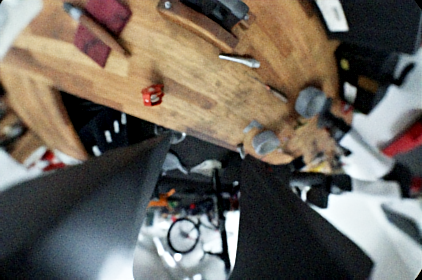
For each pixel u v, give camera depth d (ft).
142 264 5.760
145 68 0.594
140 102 0.786
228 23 0.310
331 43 0.405
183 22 0.333
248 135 1.247
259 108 0.960
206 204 15.654
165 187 10.307
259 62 0.603
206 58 0.608
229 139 1.269
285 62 0.617
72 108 1.019
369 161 0.430
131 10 0.290
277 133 1.274
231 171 8.342
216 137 1.220
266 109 0.973
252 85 0.780
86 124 1.234
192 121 1.014
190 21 0.330
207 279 4.971
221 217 4.772
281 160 1.959
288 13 0.338
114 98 0.701
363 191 0.343
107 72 0.531
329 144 1.840
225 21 0.305
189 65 0.634
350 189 0.425
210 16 0.338
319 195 0.581
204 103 0.880
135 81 0.646
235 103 0.904
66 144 0.964
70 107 0.990
